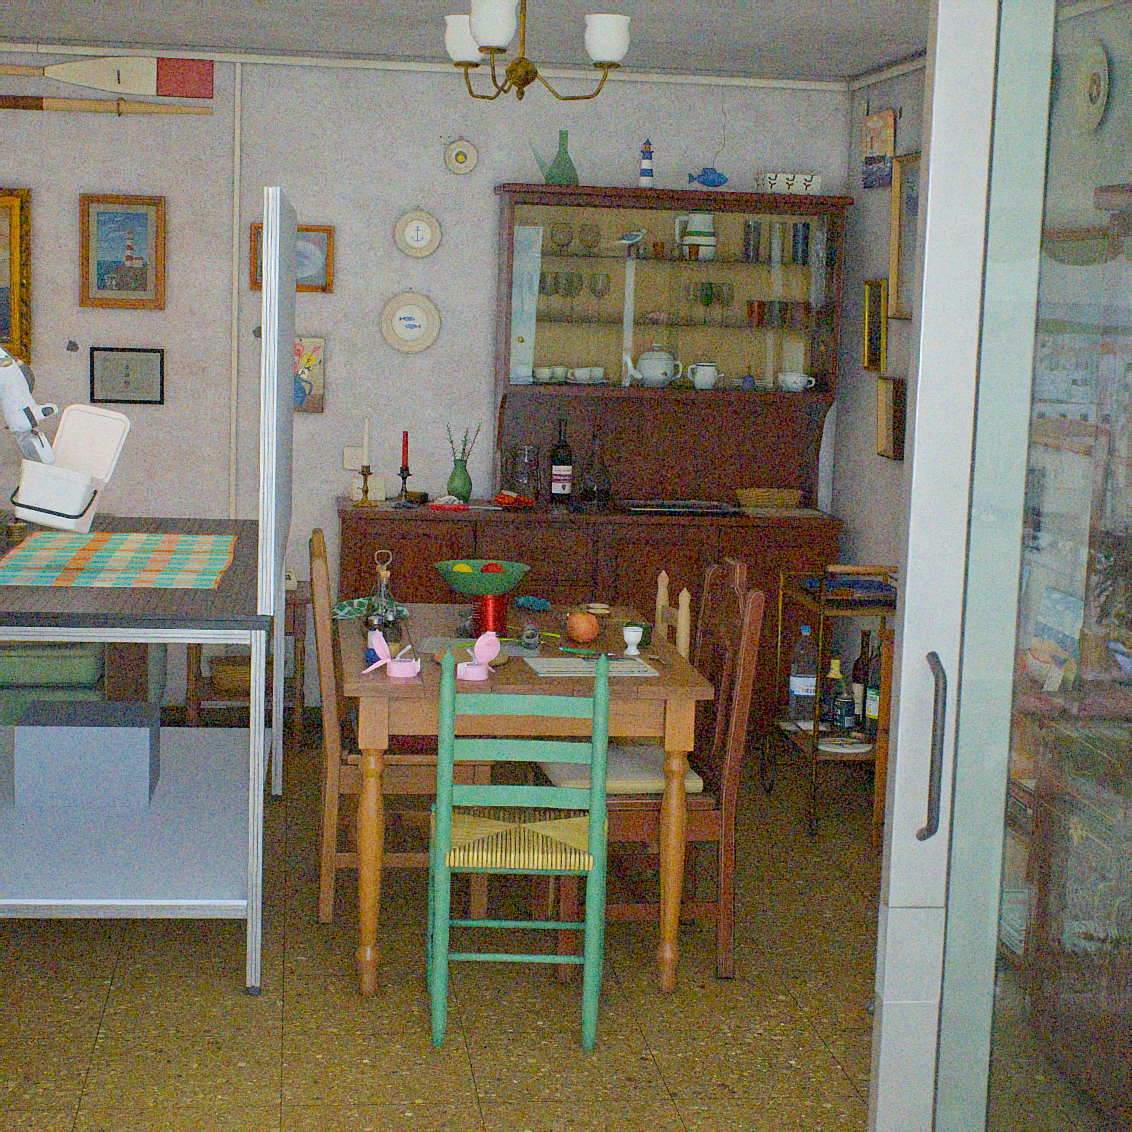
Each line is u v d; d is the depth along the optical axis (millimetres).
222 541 6033
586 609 5857
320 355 7629
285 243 5200
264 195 4632
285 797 6740
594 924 4564
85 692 6858
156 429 7620
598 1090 4377
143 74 7383
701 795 5061
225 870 5082
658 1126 4200
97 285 7517
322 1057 4509
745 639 5000
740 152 7752
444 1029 4598
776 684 6980
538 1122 4199
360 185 7595
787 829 6554
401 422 7728
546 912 5456
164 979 4970
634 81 7668
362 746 4807
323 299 7632
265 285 4658
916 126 6956
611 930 5466
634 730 4907
